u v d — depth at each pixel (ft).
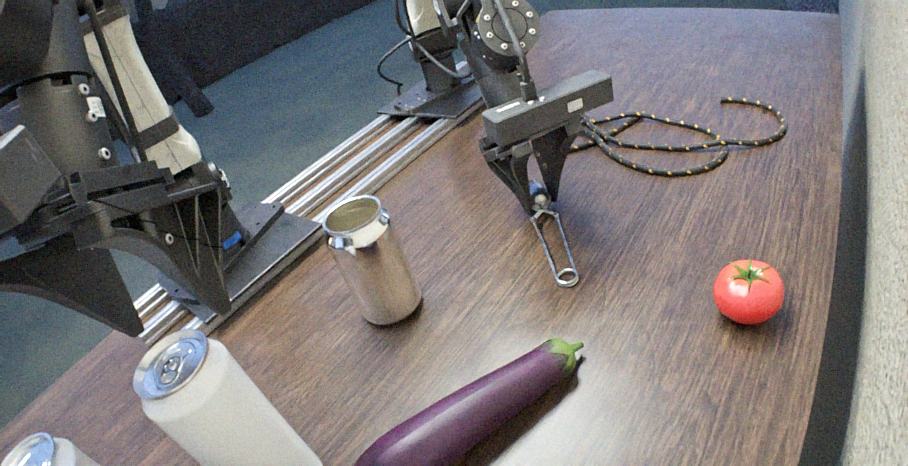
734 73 2.459
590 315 1.427
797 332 1.160
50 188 0.510
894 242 1.297
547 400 1.237
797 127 1.903
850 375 1.496
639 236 1.640
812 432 1.953
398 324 1.608
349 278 1.485
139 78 1.496
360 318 1.677
